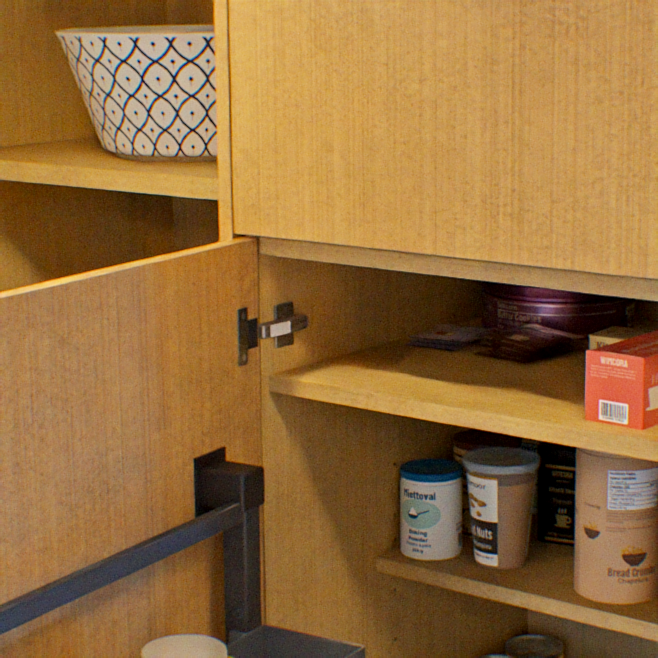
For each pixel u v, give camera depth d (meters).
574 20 1.606
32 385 1.616
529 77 1.646
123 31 2.476
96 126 2.316
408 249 1.765
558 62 1.624
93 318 1.682
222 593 1.914
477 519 2.087
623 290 1.644
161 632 1.824
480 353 2.031
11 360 1.588
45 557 1.654
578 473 1.984
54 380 1.642
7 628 1.535
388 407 1.856
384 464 2.143
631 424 1.710
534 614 2.437
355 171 1.791
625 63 1.581
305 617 2.056
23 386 1.605
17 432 1.604
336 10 1.774
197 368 1.835
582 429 1.711
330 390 1.902
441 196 1.730
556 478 2.168
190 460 1.840
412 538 2.131
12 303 1.582
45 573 1.656
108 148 2.313
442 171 1.724
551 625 2.422
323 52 1.792
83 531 1.699
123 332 1.723
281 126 1.843
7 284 2.537
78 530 1.692
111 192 2.676
